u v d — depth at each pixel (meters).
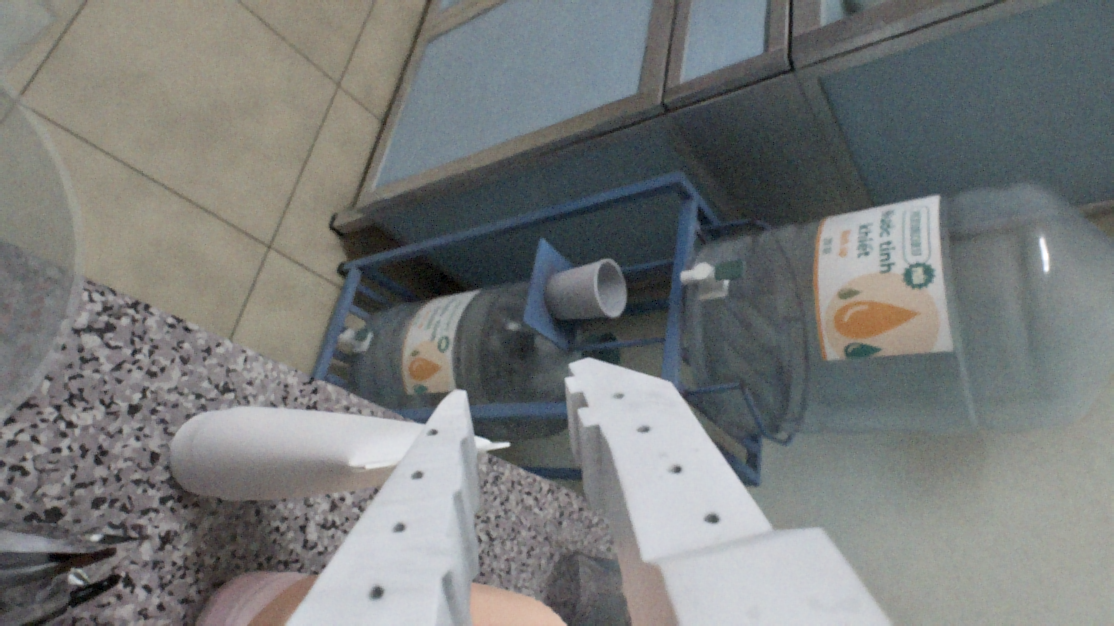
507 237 1.213
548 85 1.022
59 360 0.222
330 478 0.176
